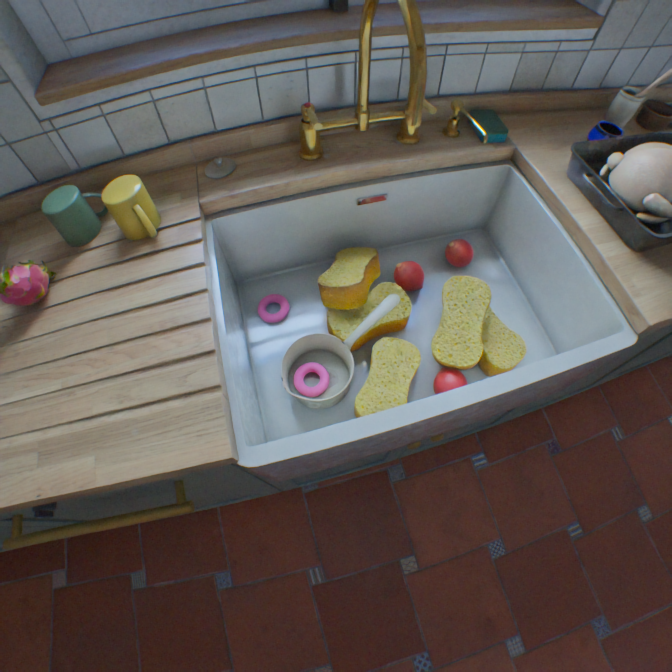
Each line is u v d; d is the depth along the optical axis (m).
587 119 0.857
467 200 0.892
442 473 1.310
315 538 1.217
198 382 0.529
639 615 1.045
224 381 0.562
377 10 0.645
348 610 1.102
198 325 0.581
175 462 0.475
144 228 0.650
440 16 0.632
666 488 1.232
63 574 1.137
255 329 0.866
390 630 1.068
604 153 0.735
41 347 0.559
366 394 0.729
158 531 1.221
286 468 0.596
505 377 0.568
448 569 1.153
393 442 0.664
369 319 0.768
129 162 0.709
